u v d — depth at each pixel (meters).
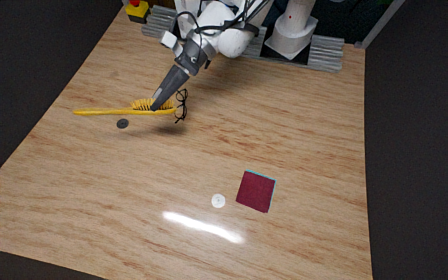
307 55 0.842
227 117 0.764
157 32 0.905
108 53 0.893
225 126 0.748
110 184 0.662
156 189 0.654
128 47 0.909
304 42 0.826
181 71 0.471
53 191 0.655
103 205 0.636
